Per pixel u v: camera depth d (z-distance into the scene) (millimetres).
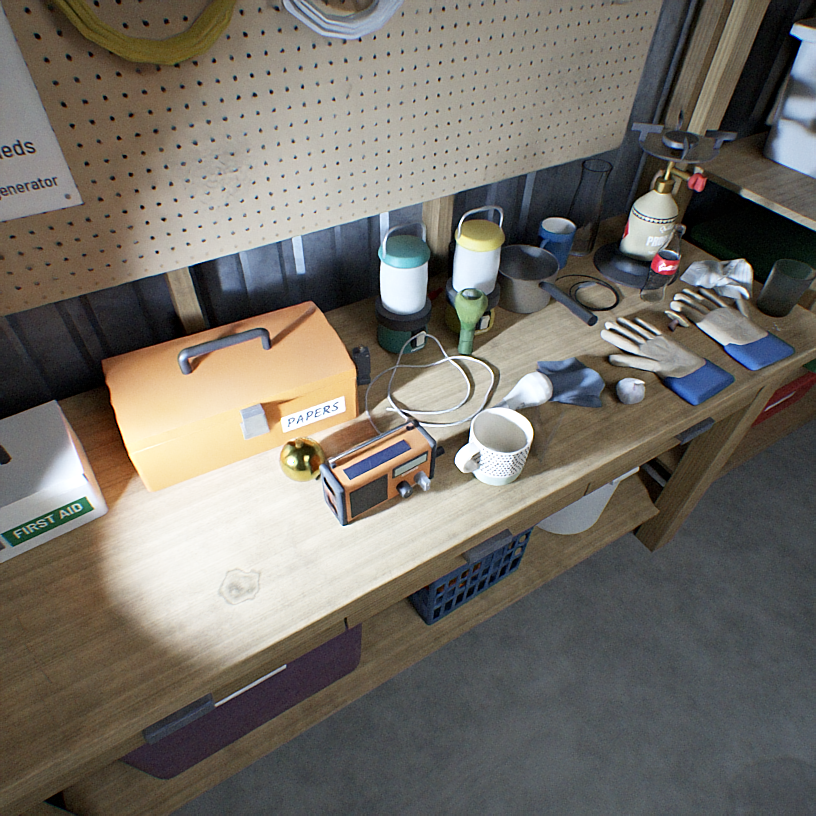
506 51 1012
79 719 664
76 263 864
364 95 929
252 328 960
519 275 1293
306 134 921
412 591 970
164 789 1206
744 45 1294
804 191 1363
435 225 1225
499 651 1591
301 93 876
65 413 995
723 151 1518
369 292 1327
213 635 733
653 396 1047
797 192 1359
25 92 702
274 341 936
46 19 672
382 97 947
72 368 1065
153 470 850
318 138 935
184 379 871
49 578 784
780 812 1344
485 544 950
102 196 824
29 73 695
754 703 1509
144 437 803
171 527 842
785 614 1678
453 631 1448
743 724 1473
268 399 866
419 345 1111
